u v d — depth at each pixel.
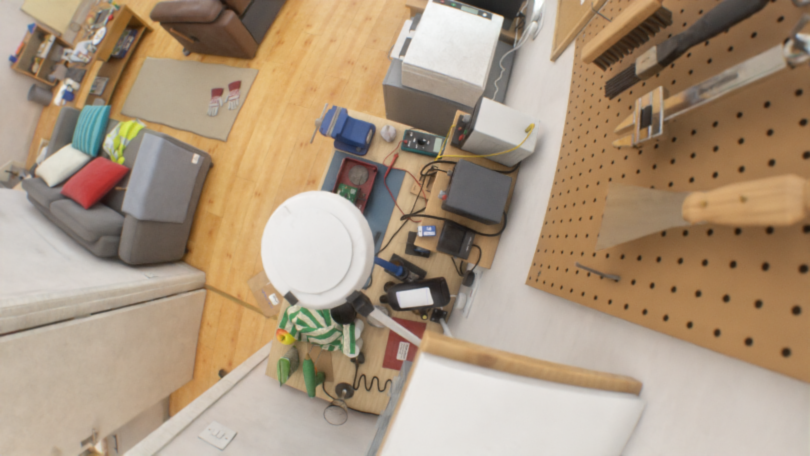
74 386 0.717
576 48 0.470
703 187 0.160
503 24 1.085
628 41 0.247
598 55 0.293
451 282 0.959
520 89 0.937
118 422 0.984
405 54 0.985
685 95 0.154
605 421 0.164
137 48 1.886
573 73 0.469
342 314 0.834
